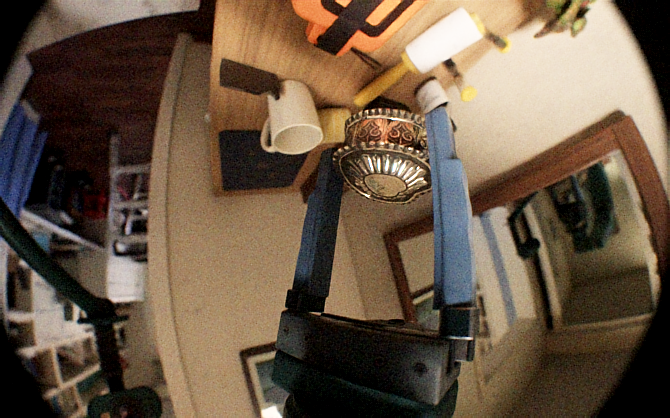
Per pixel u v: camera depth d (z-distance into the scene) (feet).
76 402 3.290
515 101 0.997
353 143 0.392
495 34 0.931
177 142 2.266
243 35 0.783
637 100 0.431
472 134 1.277
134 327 8.210
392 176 0.411
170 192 2.057
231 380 1.656
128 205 4.237
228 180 1.932
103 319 0.638
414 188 0.437
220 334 1.791
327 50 0.655
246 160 1.700
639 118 0.440
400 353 0.211
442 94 1.180
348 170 0.460
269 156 1.731
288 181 2.263
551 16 0.684
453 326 0.211
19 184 2.109
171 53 3.048
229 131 1.339
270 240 2.343
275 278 2.215
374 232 2.255
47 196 3.648
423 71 0.979
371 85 1.176
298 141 1.233
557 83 0.769
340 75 1.131
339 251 2.637
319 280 0.404
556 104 0.799
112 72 2.830
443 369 0.180
